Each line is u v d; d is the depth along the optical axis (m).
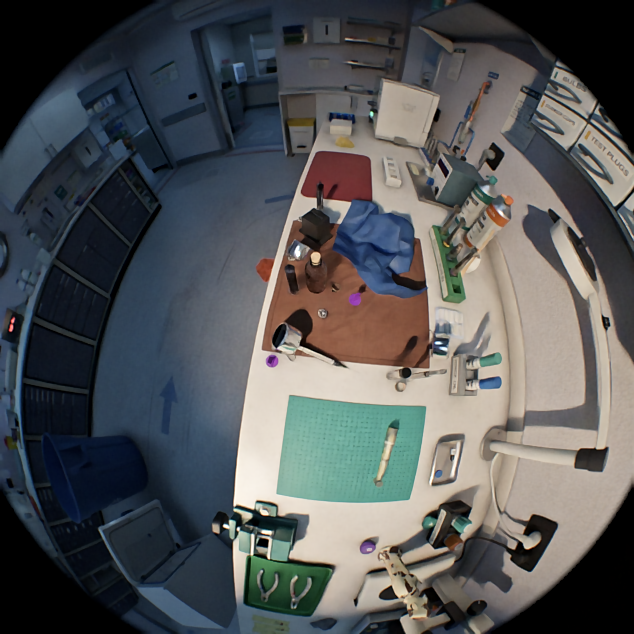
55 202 0.542
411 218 0.476
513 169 0.274
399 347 0.366
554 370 0.208
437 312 0.387
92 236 0.970
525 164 0.223
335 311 0.390
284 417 0.330
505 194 0.340
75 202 0.758
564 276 0.192
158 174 2.211
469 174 0.367
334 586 0.181
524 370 0.290
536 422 0.220
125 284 1.480
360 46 0.660
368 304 0.393
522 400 0.273
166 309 1.376
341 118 0.731
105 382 1.159
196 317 1.350
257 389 0.345
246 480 0.288
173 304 1.389
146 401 1.137
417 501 0.263
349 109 1.334
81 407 0.906
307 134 1.748
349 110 1.345
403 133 0.589
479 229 0.382
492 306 0.393
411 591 0.088
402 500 0.266
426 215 0.484
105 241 1.144
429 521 0.228
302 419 0.326
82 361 1.000
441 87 0.431
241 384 1.203
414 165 0.564
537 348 0.269
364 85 1.143
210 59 0.743
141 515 0.556
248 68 2.008
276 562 0.204
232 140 2.081
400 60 0.723
